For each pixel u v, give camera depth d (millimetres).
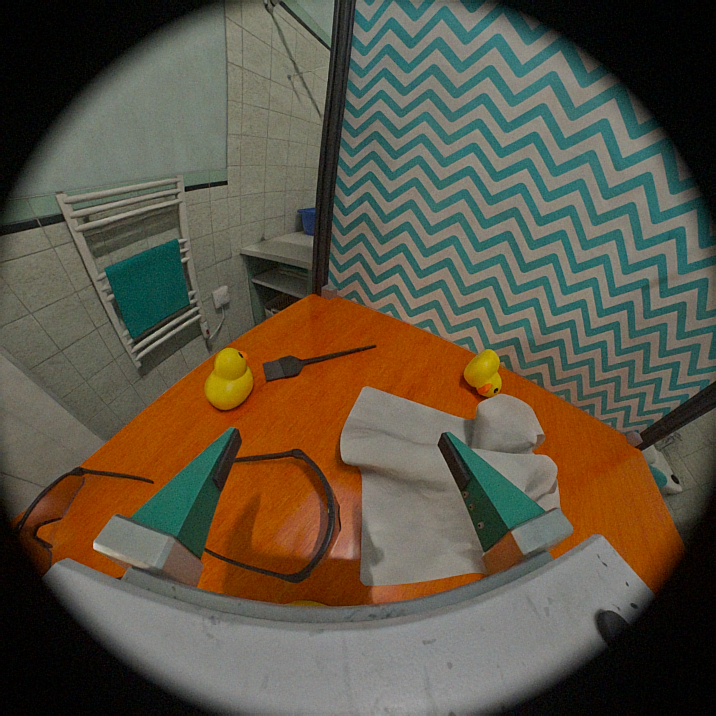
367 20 147
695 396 165
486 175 257
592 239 208
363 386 363
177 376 909
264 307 1216
